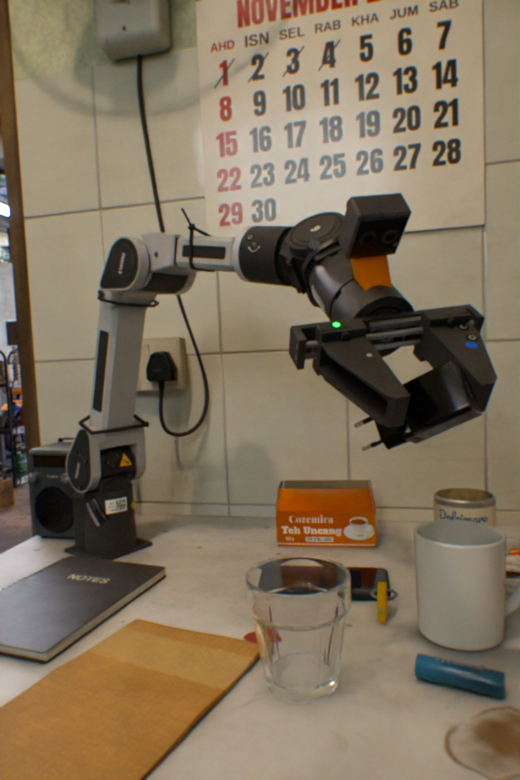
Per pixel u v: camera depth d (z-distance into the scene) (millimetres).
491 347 823
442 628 494
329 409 888
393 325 423
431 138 812
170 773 361
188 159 908
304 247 497
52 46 951
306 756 371
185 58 896
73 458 757
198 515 952
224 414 932
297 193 865
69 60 946
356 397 385
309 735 391
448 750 370
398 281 846
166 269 645
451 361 365
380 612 541
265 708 423
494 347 822
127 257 647
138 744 383
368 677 458
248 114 872
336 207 852
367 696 433
